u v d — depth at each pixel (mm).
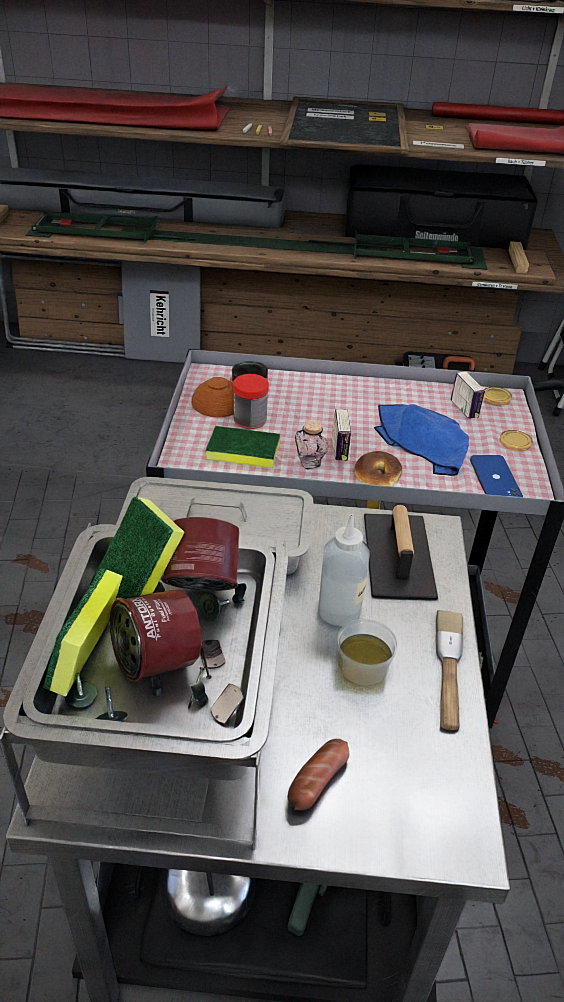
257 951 1490
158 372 3517
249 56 3025
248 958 1480
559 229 3326
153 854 991
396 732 1136
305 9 2914
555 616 2487
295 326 3517
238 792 1055
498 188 3022
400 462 1683
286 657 1232
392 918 1553
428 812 1044
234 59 3035
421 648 1257
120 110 2720
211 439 1669
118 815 1001
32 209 3245
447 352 3521
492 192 2991
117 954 1483
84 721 904
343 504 2866
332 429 1767
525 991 1665
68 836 1000
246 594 1120
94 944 1249
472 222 3000
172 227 3098
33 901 1765
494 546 2726
